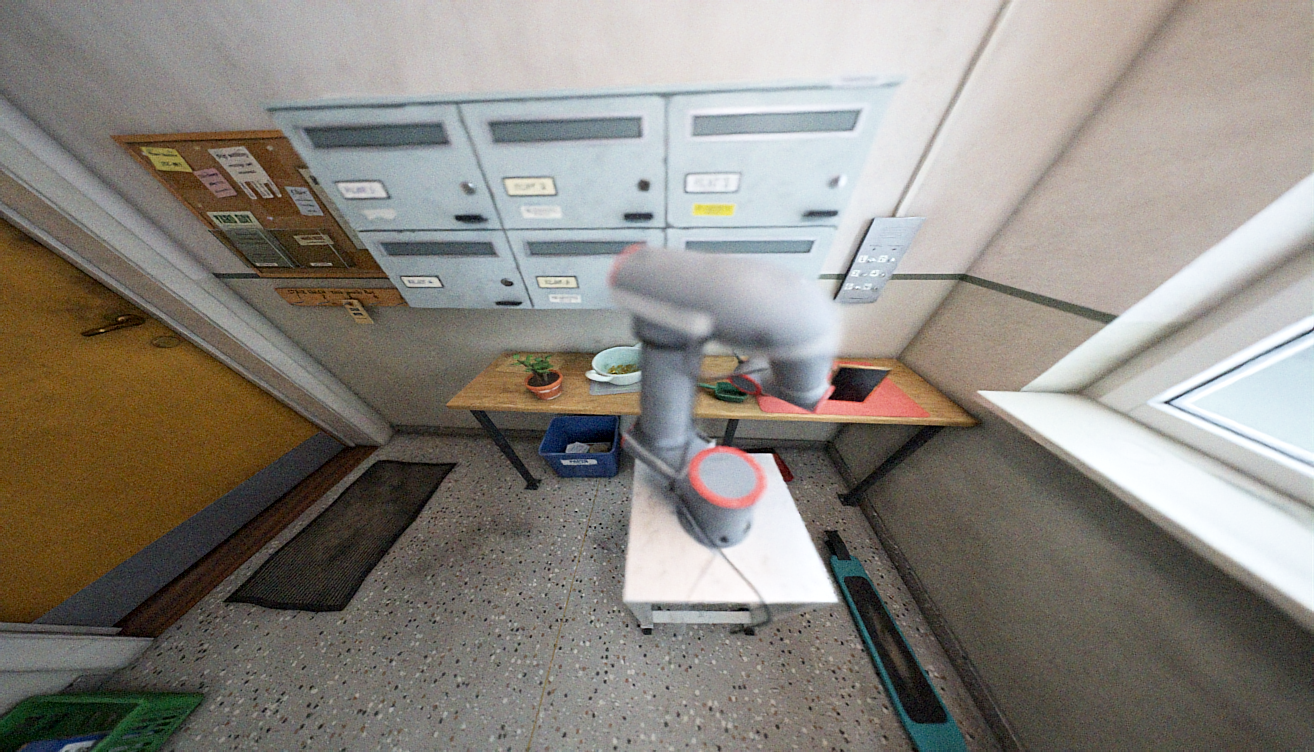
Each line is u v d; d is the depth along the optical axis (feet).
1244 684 1.332
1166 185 1.583
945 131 1.954
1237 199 1.382
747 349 0.939
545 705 2.470
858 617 2.805
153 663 2.733
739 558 1.634
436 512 4.006
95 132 2.302
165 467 3.230
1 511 2.440
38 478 2.580
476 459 4.808
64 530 2.698
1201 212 1.475
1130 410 1.942
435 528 3.812
